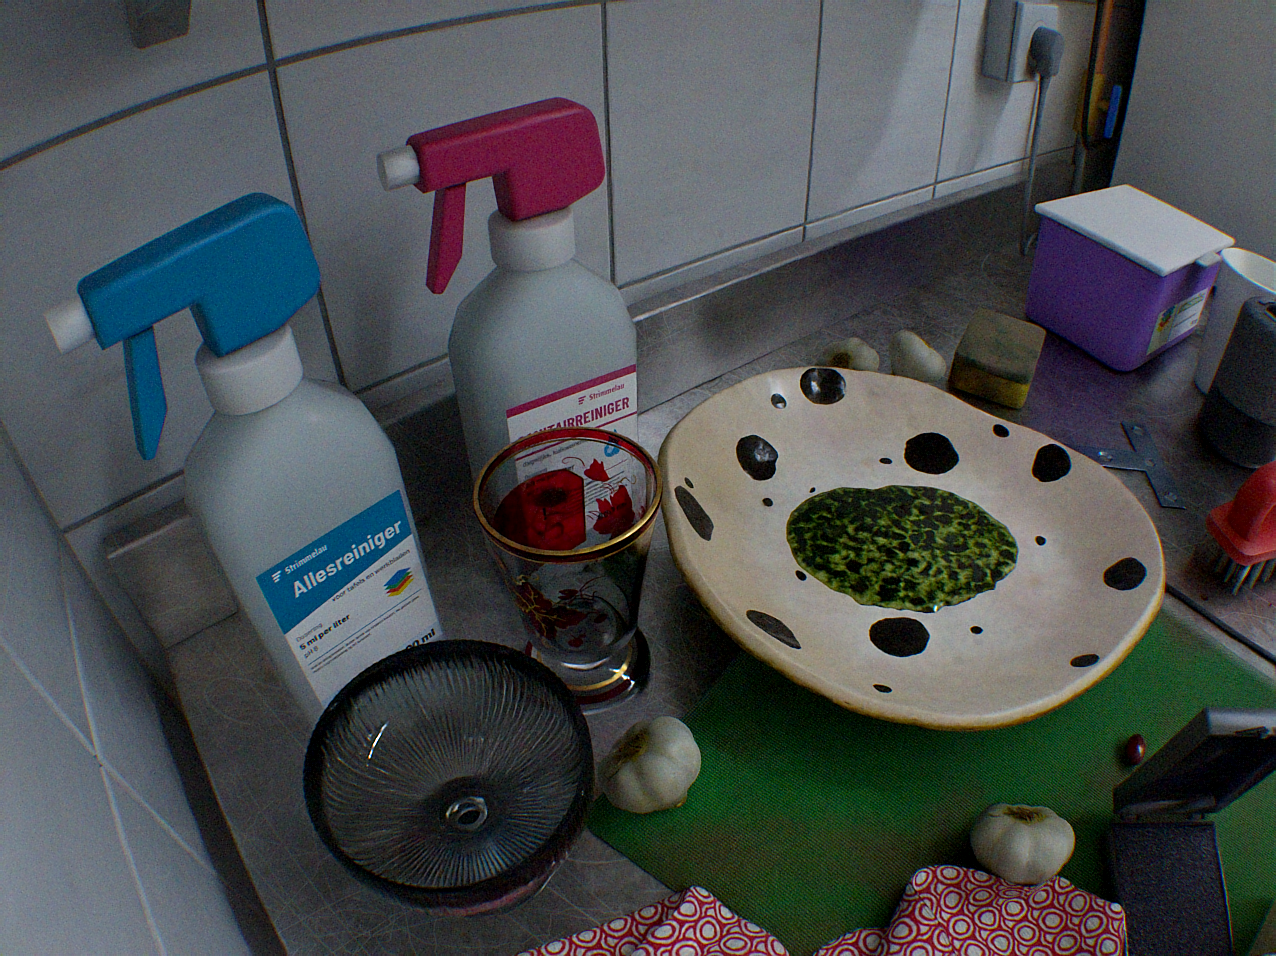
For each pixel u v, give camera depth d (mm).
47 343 319
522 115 305
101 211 306
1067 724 373
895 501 474
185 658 413
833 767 365
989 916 298
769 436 505
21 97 250
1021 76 655
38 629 267
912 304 707
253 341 264
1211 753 280
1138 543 405
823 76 556
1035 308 678
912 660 383
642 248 542
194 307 244
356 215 399
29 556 297
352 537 313
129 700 370
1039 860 283
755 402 510
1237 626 412
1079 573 418
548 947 300
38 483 348
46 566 320
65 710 256
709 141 525
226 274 240
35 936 136
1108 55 830
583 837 342
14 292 294
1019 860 285
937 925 283
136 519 401
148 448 250
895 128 643
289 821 342
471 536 488
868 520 462
